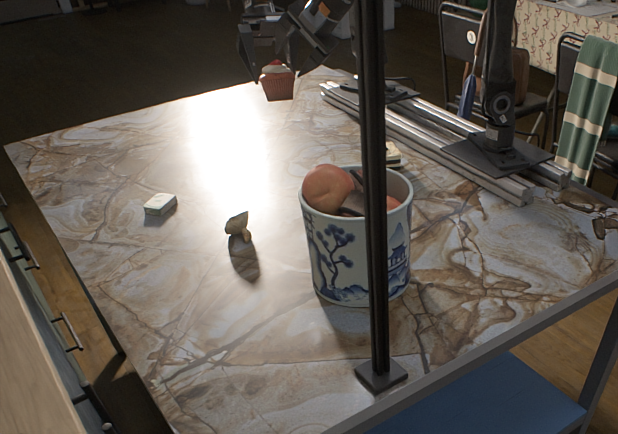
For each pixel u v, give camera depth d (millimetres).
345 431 778
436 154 1277
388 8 4550
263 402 779
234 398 784
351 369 823
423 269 994
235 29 4725
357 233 811
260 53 4246
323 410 769
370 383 788
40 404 572
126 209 1143
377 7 454
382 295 696
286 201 1161
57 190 1203
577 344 1971
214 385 801
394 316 906
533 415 1442
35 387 588
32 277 1921
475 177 1207
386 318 723
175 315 908
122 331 881
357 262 852
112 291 952
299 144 1352
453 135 1365
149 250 1038
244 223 1044
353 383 804
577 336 2000
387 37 4528
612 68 1694
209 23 4874
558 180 1172
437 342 863
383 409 803
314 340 866
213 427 748
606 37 2226
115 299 937
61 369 1000
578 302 1005
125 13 5185
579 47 1796
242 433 741
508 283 967
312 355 843
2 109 3530
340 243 827
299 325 890
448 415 1441
